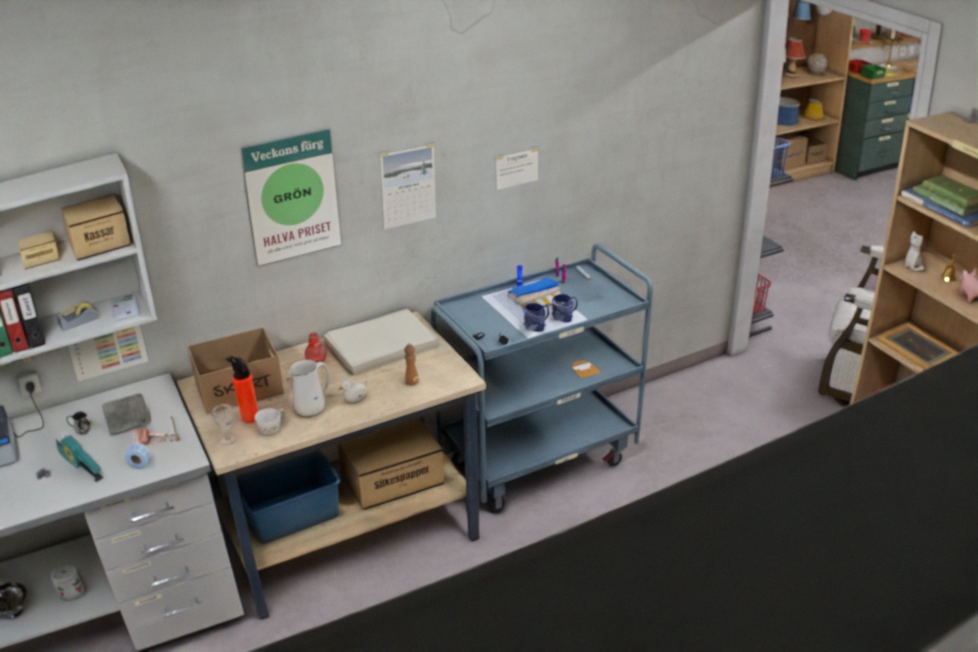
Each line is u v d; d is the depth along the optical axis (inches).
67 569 138.71
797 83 279.71
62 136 122.02
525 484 177.07
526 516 169.59
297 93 136.38
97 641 143.97
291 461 158.29
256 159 137.89
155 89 125.61
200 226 138.83
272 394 143.85
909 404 20.94
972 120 136.65
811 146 307.84
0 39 111.51
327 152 143.02
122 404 139.08
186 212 136.66
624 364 170.96
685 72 169.32
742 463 19.42
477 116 153.09
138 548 130.23
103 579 143.61
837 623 15.56
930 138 139.68
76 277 132.30
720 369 207.80
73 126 122.17
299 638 15.72
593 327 180.65
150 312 131.13
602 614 16.08
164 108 127.57
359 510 156.88
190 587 138.22
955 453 19.33
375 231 154.20
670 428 190.32
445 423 178.11
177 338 145.60
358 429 138.61
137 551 130.39
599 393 185.40
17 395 136.05
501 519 169.08
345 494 160.36
